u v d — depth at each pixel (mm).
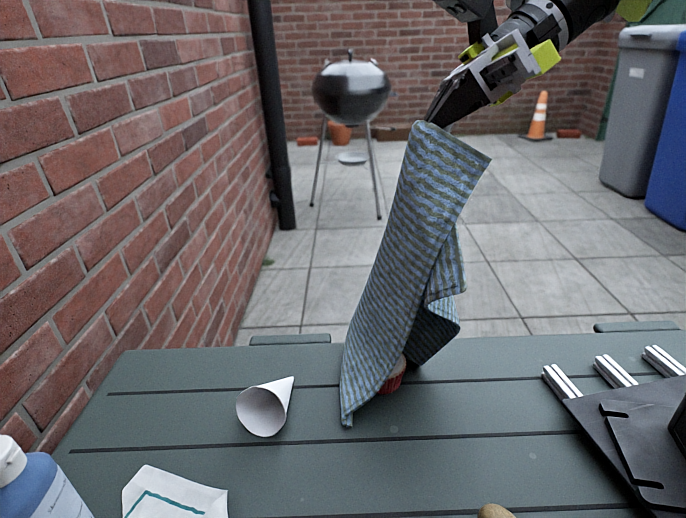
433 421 519
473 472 458
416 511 422
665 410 482
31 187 601
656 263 1976
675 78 2170
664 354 584
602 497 430
